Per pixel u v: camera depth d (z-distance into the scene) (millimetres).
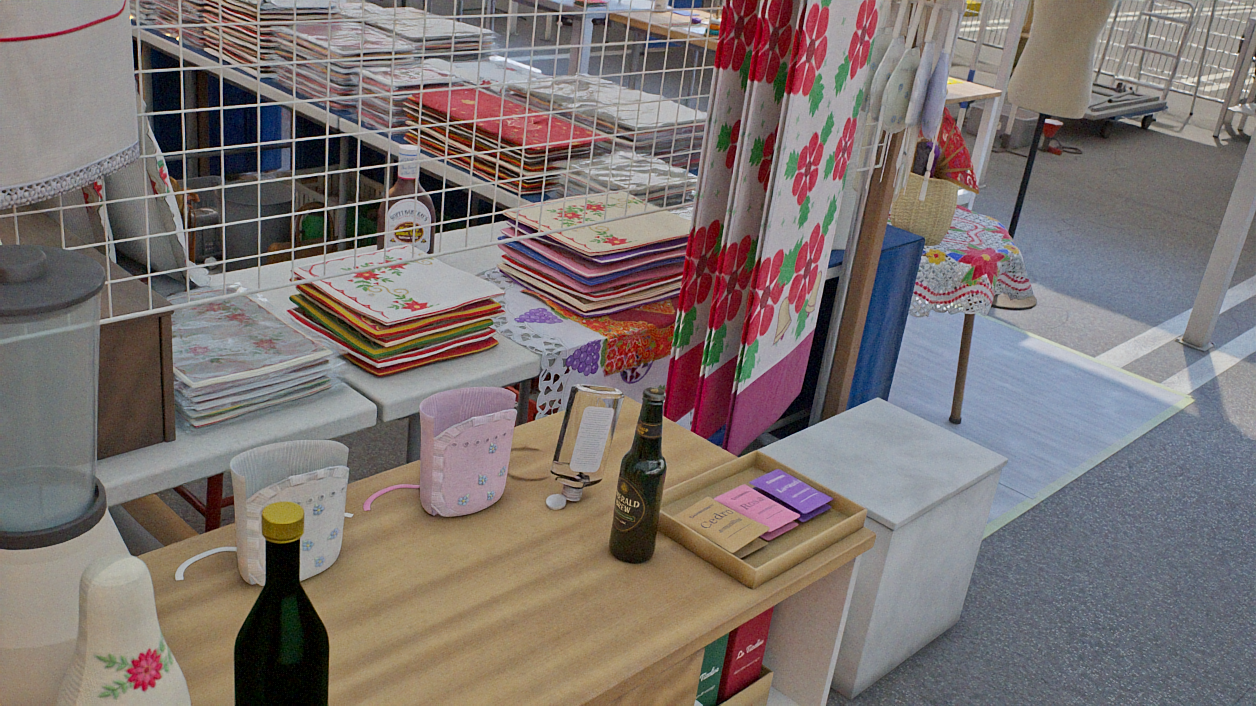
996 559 3144
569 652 1364
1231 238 4577
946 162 3224
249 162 5038
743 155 1885
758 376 2079
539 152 2948
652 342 2352
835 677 2574
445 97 3227
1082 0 4427
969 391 4090
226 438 1751
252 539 1369
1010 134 7463
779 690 1846
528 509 1624
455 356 2076
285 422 1814
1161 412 4132
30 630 1115
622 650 1379
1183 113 9478
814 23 1793
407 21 3988
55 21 1189
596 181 2854
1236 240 4567
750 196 1968
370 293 2023
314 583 1420
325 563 1432
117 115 1313
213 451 1716
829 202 2141
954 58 10527
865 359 3076
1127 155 7818
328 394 1912
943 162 3243
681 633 1421
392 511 1578
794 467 2523
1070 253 5695
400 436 3336
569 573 1502
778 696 1834
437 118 3168
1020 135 7591
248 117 4959
